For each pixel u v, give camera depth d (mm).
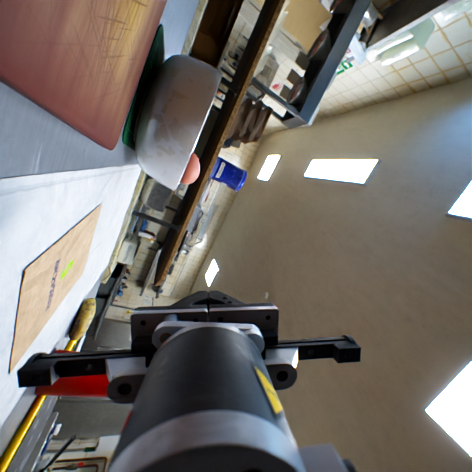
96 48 136
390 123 2301
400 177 1994
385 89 2298
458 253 1447
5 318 177
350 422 1670
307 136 3765
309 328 2320
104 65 154
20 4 77
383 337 1670
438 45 1638
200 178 1287
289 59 2554
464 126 1674
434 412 1264
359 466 1526
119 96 205
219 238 6230
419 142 1948
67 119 134
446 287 1442
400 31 1381
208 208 3687
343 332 1968
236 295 4079
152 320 115
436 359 1366
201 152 1702
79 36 115
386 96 2387
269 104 3935
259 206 4538
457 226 1501
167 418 51
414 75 1977
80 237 290
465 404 1172
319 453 55
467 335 1283
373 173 2264
